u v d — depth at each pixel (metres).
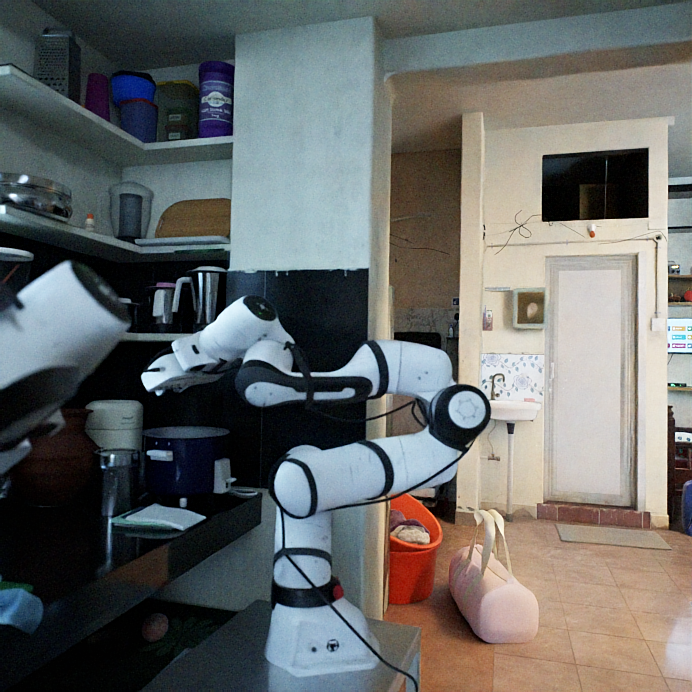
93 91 1.665
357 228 1.633
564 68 1.711
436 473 1.105
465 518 4.186
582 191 5.112
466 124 4.294
